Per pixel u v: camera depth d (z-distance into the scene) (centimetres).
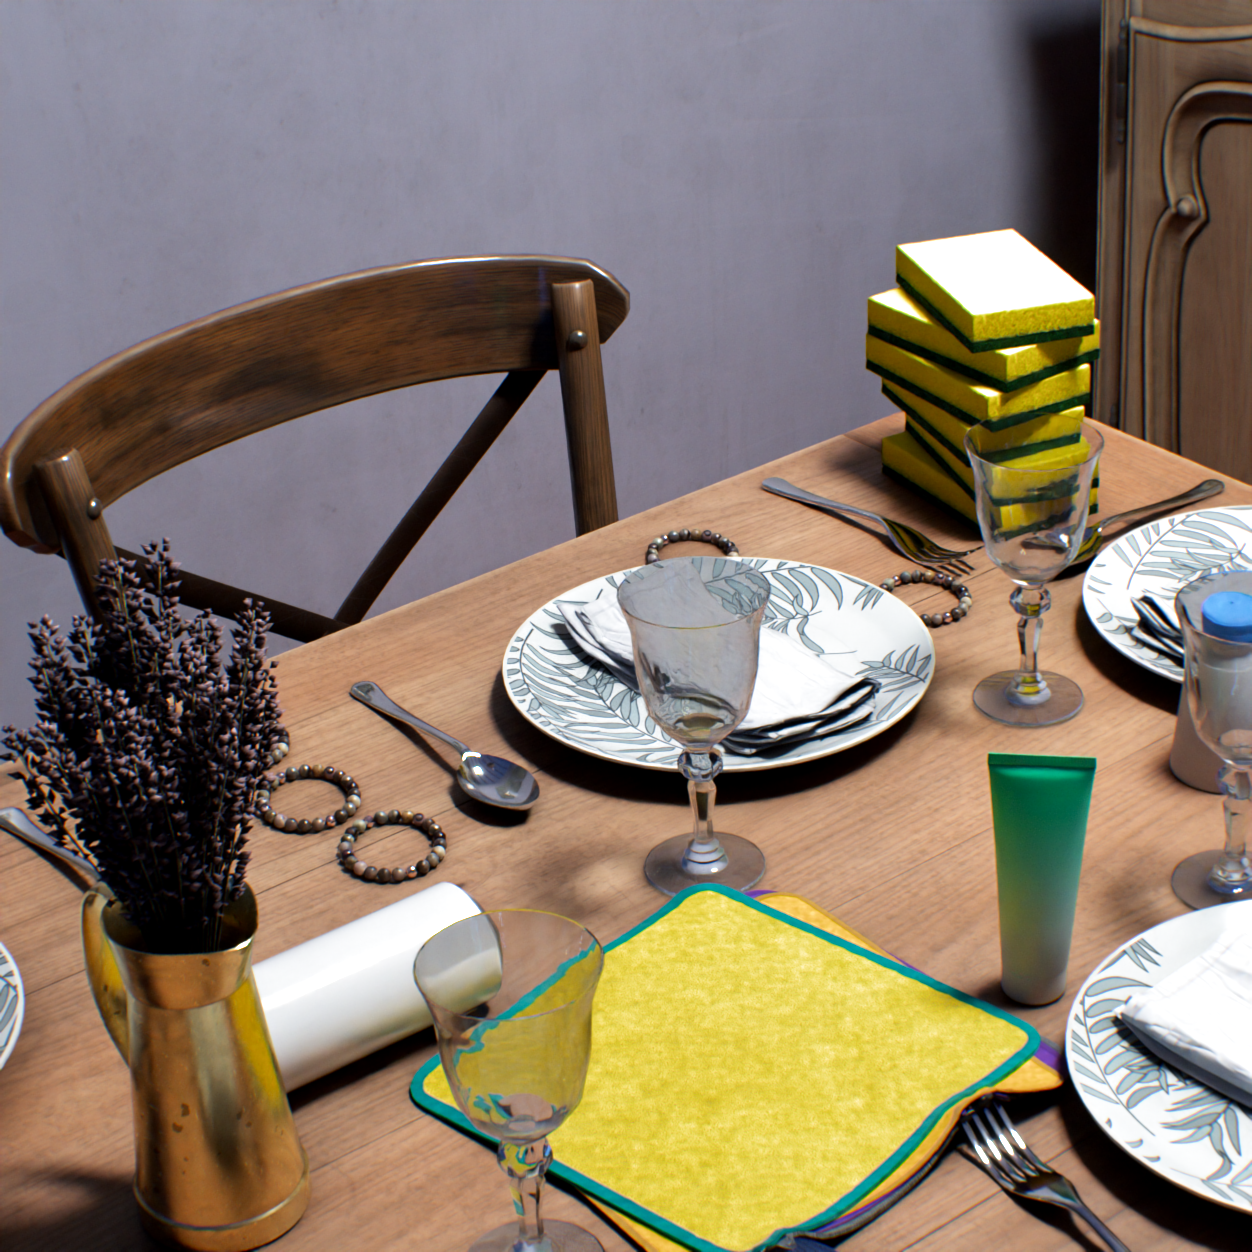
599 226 278.5
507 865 157.6
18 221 237.4
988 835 157.8
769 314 297.6
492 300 211.8
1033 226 319.0
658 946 148.7
